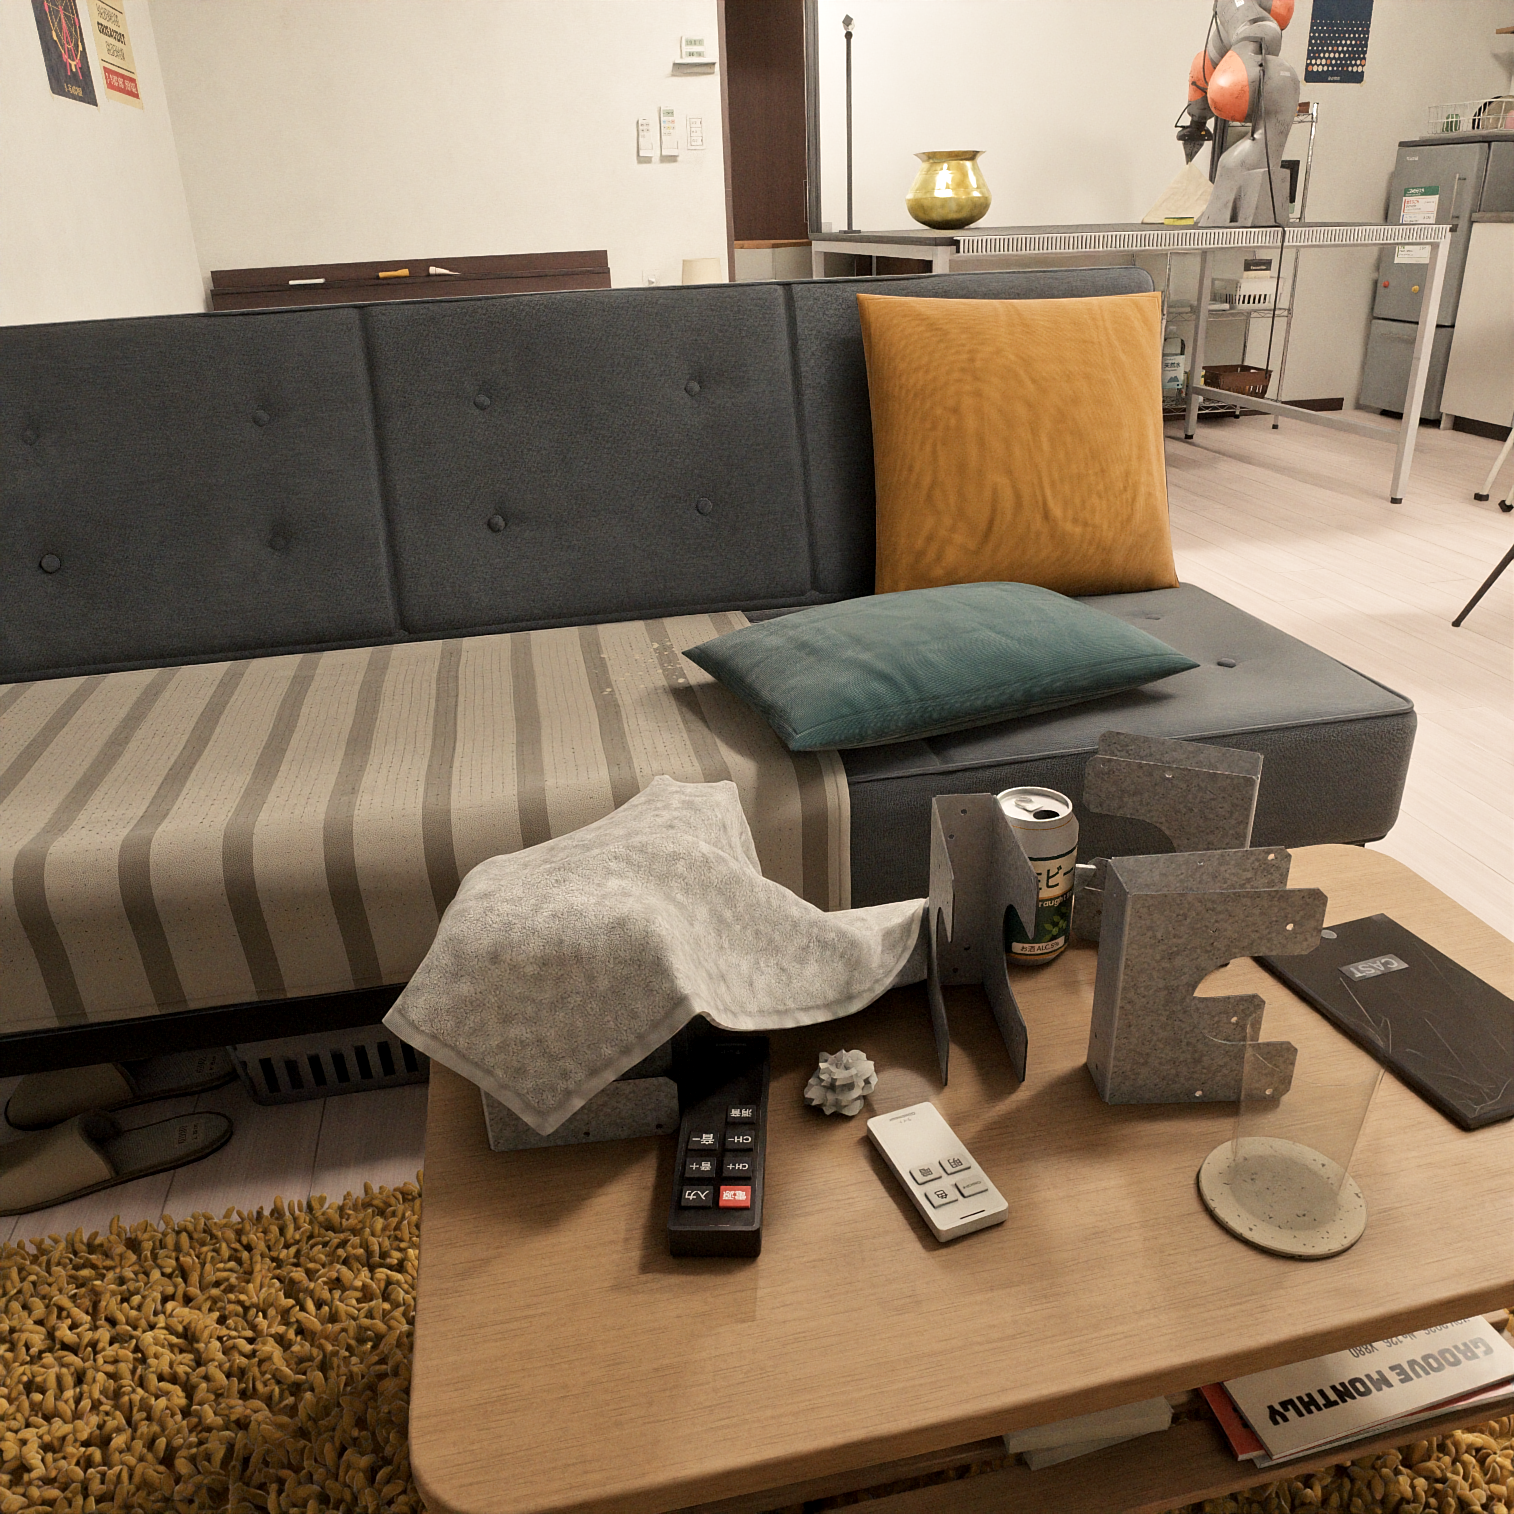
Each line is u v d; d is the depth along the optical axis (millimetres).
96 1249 1130
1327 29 4728
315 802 1141
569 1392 568
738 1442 541
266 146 4139
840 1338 591
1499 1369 798
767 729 1263
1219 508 3762
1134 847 1275
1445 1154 687
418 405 1548
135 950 1071
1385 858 1000
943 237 3089
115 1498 894
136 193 3567
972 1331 592
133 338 1470
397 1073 1349
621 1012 663
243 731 1310
